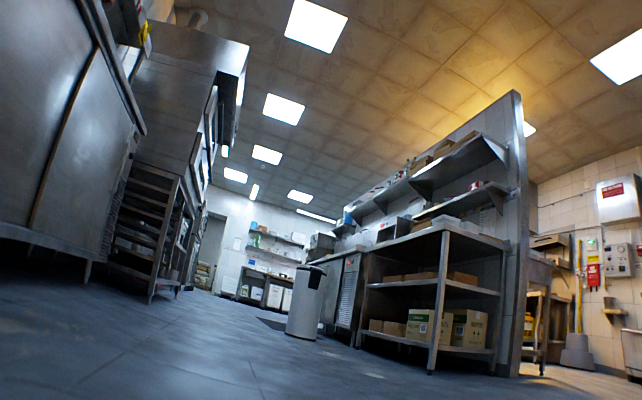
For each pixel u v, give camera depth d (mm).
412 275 2509
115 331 905
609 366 3051
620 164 3406
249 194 9434
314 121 5085
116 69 1247
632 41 2179
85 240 1333
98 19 944
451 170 2991
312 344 2571
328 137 5442
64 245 1107
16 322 569
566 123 3346
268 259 9469
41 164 878
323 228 10145
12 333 511
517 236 2163
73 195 1136
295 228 9890
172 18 3331
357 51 3491
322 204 8775
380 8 2860
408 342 2142
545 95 3094
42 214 907
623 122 2976
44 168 902
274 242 9621
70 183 1090
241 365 1118
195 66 2317
